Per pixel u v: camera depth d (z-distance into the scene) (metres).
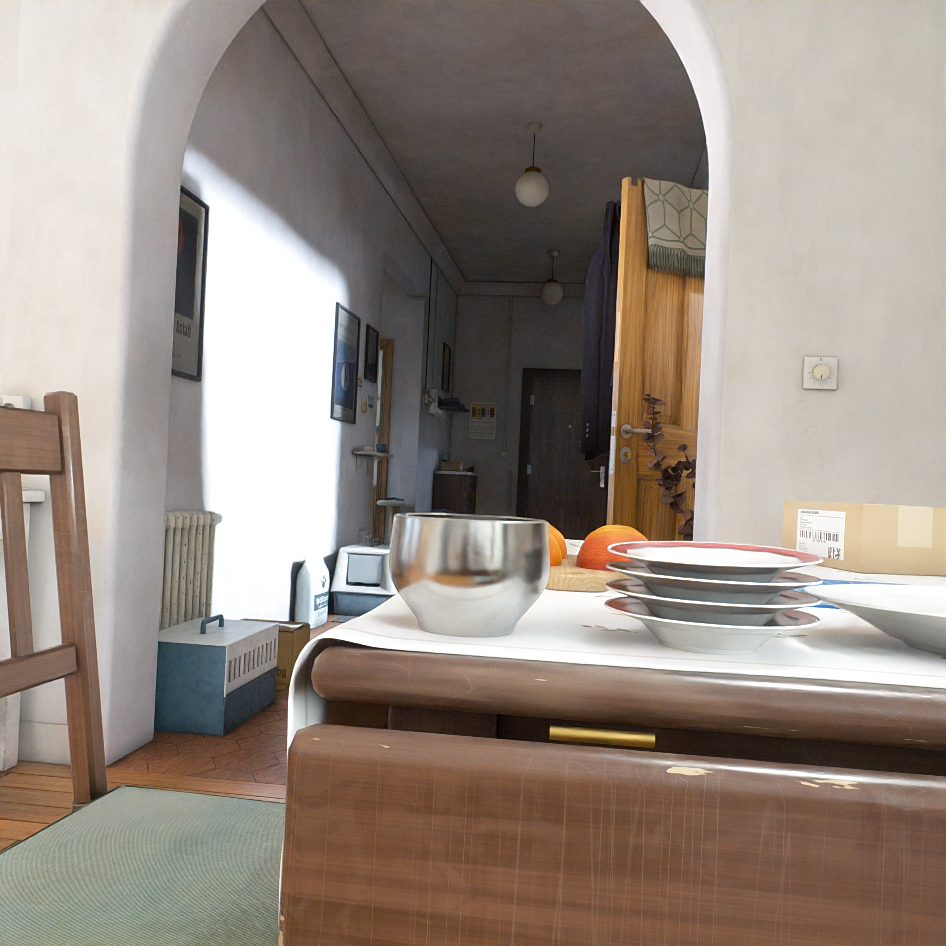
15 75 2.530
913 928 0.379
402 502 7.908
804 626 0.465
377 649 0.459
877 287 2.219
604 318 3.546
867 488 2.216
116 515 2.484
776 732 0.423
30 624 0.933
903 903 0.380
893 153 2.218
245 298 4.052
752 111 2.264
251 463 4.215
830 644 0.537
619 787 0.397
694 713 0.425
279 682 3.536
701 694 0.425
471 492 9.508
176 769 2.486
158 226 2.636
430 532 0.489
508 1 4.166
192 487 3.600
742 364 2.259
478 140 5.872
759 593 0.475
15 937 0.678
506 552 0.487
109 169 2.489
